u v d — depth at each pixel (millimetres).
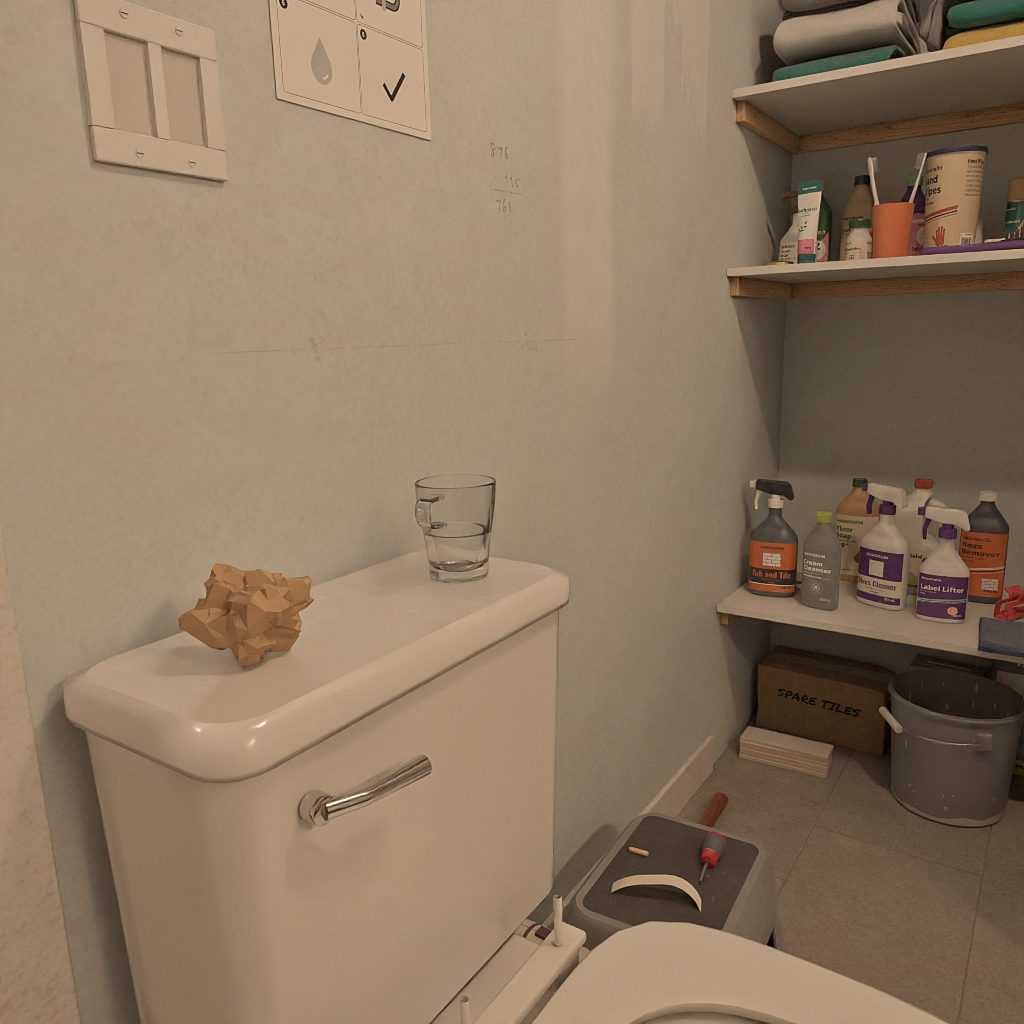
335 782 586
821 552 1777
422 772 612
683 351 1557
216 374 713
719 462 1781
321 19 767
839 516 1981
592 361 1267
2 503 579
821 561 1780
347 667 601
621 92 1259
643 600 1518
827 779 1872
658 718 1636
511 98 1027
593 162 1210
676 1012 704
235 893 540
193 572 713
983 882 1515
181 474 694
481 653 722
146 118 636
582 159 1183
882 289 1924
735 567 1943
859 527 1957
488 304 1030
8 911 596
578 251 1199
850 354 2007
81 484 624
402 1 852
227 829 528
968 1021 1215
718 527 1817
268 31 722
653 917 1130
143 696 561
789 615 1775
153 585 683
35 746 601
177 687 574
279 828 546
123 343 640
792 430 2120
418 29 875
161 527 683
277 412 772
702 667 1821
